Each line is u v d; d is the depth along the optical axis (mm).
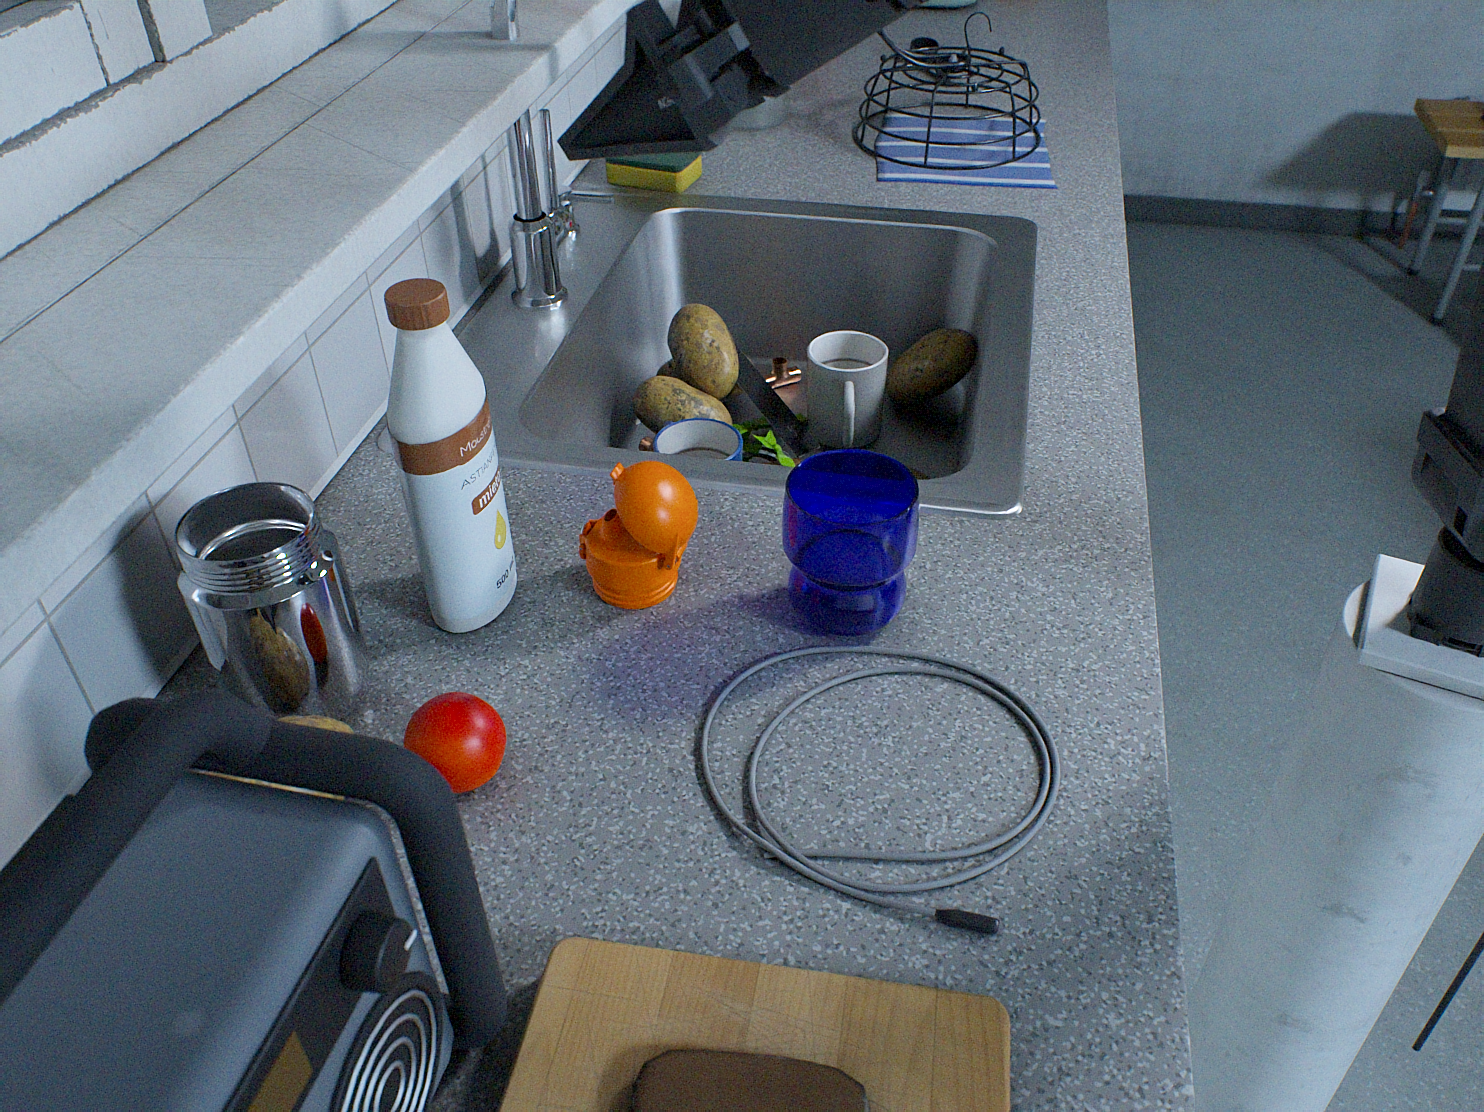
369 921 437
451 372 707
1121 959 610
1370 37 3076
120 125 773
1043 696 753
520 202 1097
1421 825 772
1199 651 2098
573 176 1396
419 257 1048
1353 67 3125
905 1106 531
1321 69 3143
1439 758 736
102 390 581
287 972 407
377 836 455
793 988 575
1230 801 1843
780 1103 521
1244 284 3160
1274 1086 979
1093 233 1271
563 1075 543
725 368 1230
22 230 705
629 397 1294
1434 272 3201
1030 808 685
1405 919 834
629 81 516
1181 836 1794
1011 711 743
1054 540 873
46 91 713
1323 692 793
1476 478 640
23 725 657
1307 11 3068
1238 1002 958
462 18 1058
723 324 1255
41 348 613
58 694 680
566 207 1177
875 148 1460
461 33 1024
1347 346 2905
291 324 665
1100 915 630
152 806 402
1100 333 1106
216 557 719
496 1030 558
